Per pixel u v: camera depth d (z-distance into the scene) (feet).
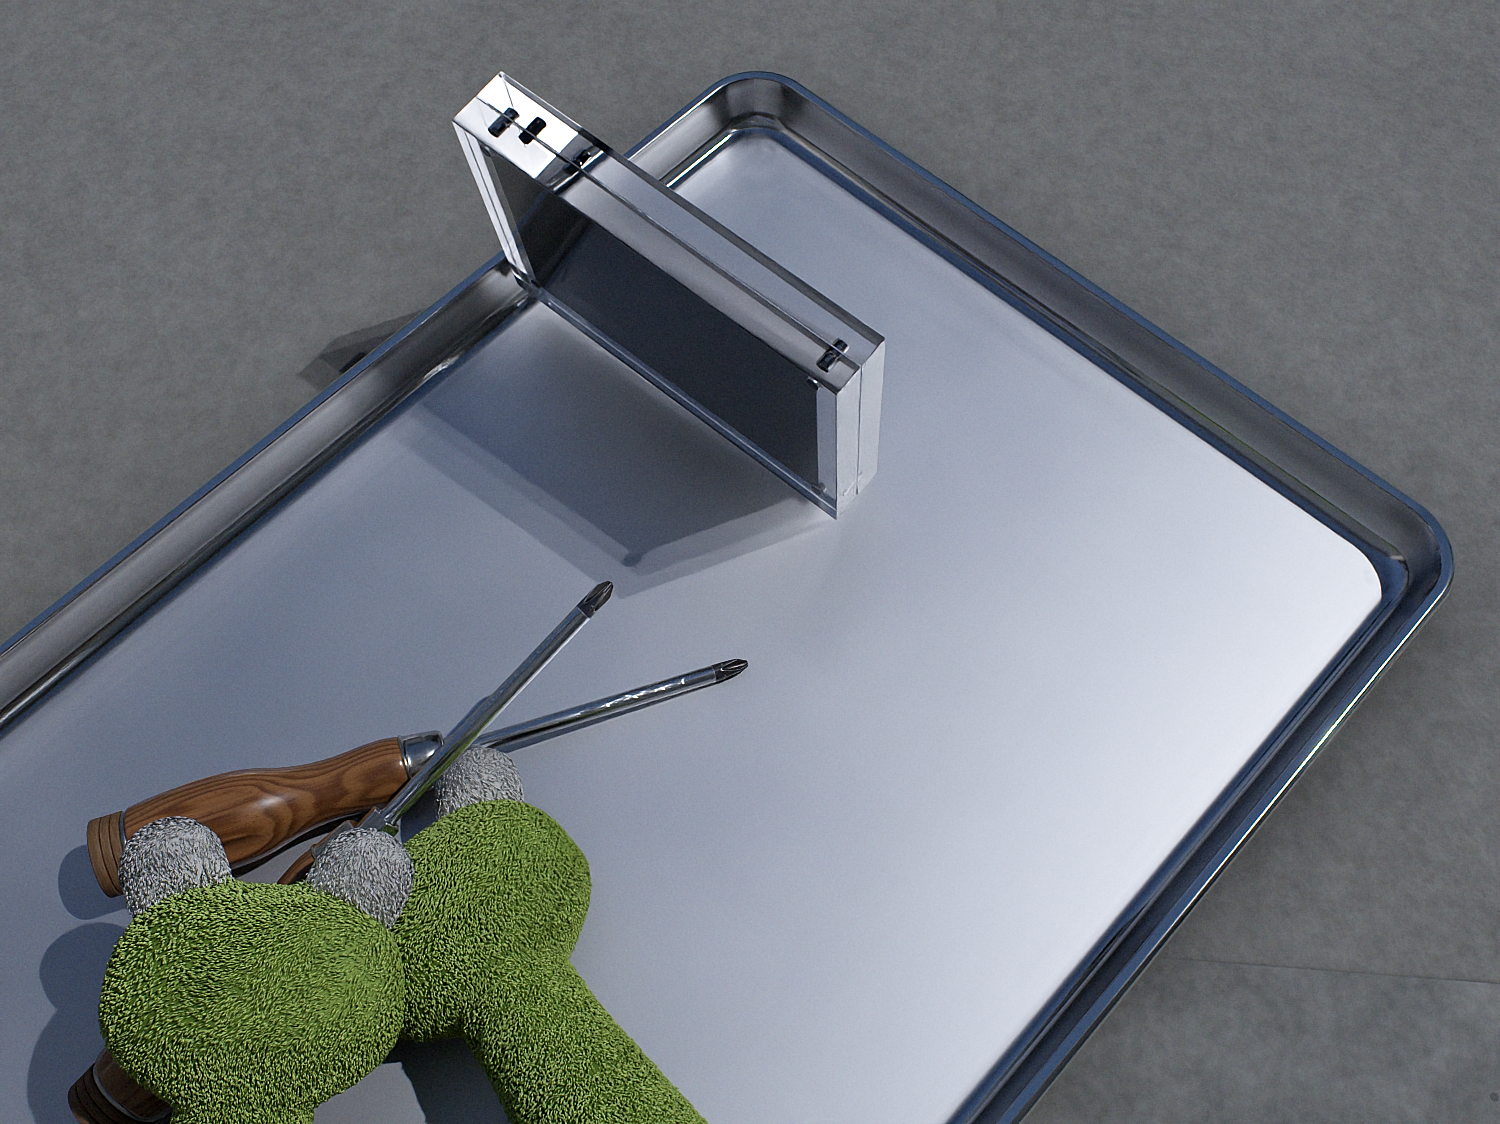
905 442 1.866
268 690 1.725
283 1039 1.306
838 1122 1.499
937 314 1.956
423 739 1.626
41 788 1.674
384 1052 1.373
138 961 1.315
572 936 1.504
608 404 1.899
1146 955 1.502
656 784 1.665
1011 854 1.622
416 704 1.714
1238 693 1.705
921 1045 1.532
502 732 1.654
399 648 1.747
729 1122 1.500
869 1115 1.501
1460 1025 1.536
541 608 1.768
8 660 1.685
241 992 1.308
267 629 1.761
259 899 1.362
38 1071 1.533
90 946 1.592
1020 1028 1.538
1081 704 1.702
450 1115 1.507
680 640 1.746
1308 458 1.795
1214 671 1.718
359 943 1.360
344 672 1.734
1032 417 1.881
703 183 2.065
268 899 1.357
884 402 1.894
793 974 1.567
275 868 1.628
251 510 1.823
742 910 1.599
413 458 1.867
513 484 1.847
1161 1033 1.537
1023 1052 1.522
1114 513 1.815
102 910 1.609
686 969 1.571
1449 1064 1.519
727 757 1.679
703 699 1.711
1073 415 1.881
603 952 1.580
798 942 1.582
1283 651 1.728
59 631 1.715
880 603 1.764
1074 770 1.665
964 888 1.606
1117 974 1.498
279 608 1.773
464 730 1.507
